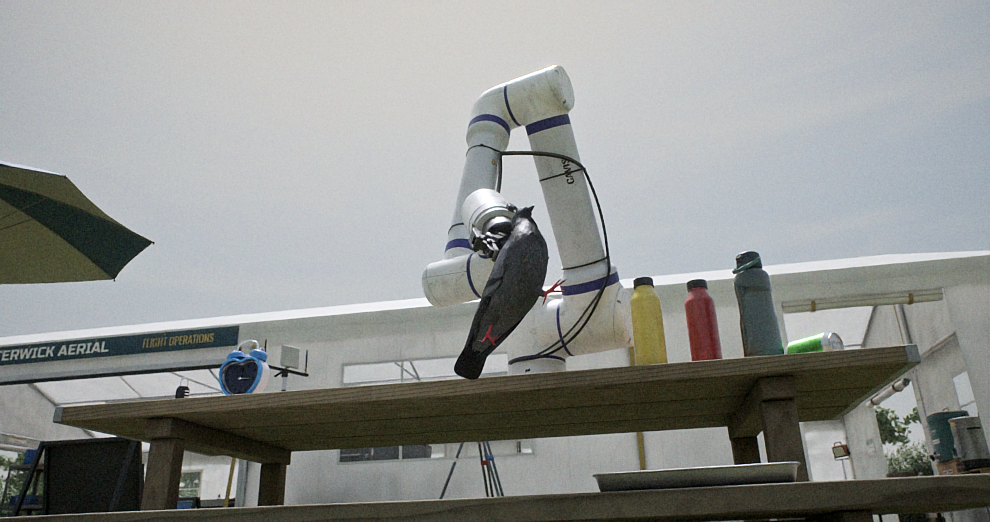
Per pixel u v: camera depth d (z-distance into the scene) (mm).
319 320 5729
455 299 1519
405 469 5203
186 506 4719
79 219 3476
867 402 8951
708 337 1657
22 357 6138
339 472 5287
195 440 1799
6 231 3653
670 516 978
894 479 940
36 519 1153
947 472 6106
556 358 1887
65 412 1743
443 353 5467
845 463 10102
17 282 3941
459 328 5518
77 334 7509
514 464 5068
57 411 1747
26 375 6105
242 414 1712
